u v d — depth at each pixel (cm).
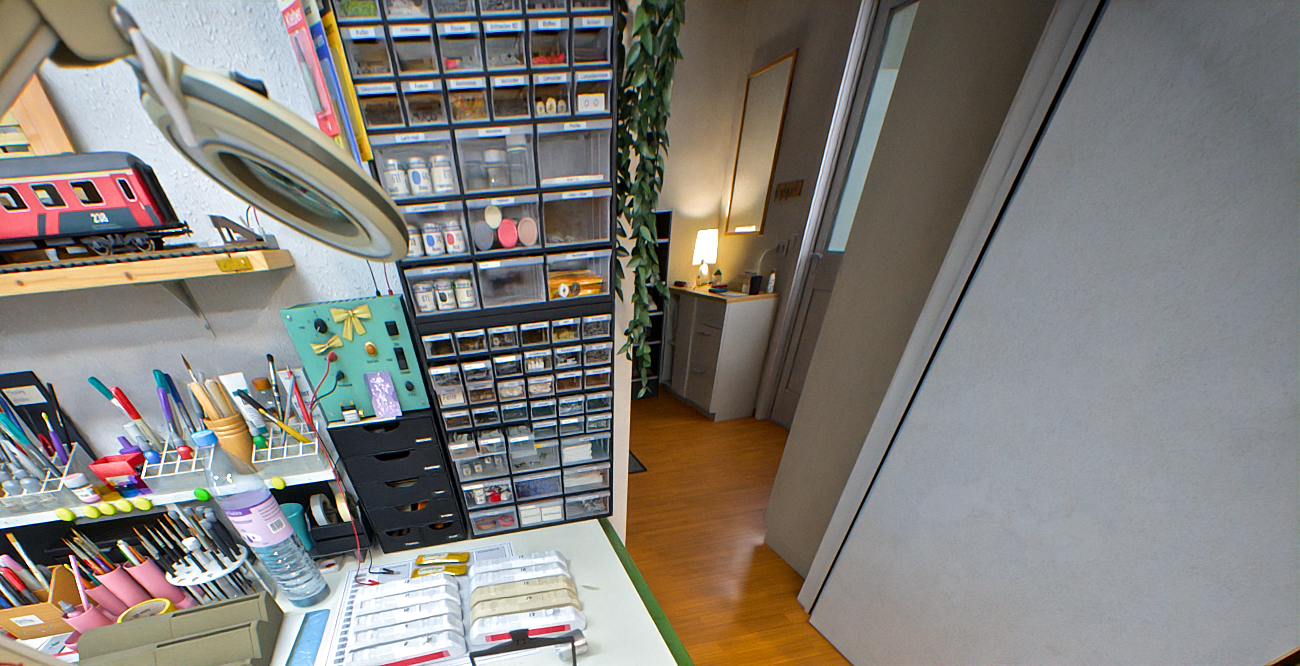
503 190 61.8
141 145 61.7
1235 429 68.9
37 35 25.9
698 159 328.3
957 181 110.5
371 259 50.3
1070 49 78.6
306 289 75.9
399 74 52.9
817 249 275.4
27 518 77.0
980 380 100.8
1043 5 89.7
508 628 72.5
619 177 67.4
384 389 77.4
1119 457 82.0
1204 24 63.7
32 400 77.6
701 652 170.7
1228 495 71.0
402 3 50.2
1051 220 83.6
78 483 75.8
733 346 321.6
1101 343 80.9
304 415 81.9
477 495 94.4
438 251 65.4
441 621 74.0
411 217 71.6
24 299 69.8
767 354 331.0
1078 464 87.8
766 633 175.8
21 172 52.4
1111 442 82.5
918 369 116.8
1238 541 71.1
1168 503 77.4
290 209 45.8
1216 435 70.8
